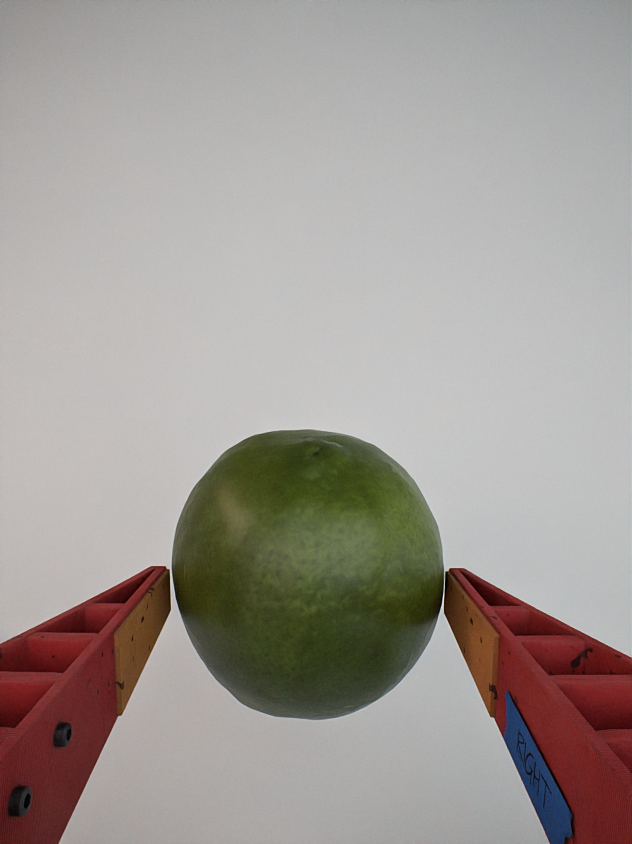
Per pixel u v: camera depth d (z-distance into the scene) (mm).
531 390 311
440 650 261
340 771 243
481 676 117
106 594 127
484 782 240
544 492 288
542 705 89
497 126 391
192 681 260
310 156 386
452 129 391
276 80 418
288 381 319
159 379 323
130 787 244
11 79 432
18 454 308
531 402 308
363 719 251
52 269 357
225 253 356
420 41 430
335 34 437
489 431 302
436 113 398
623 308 329
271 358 325
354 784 241
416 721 250
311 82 416
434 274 344
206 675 261
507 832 232
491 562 276
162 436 309
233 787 243
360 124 397
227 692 257
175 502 294
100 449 307
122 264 356
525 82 408
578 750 77
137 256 358
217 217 368
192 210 371
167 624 270
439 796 238
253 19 448
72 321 341
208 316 338
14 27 458
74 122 410
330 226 362
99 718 101
